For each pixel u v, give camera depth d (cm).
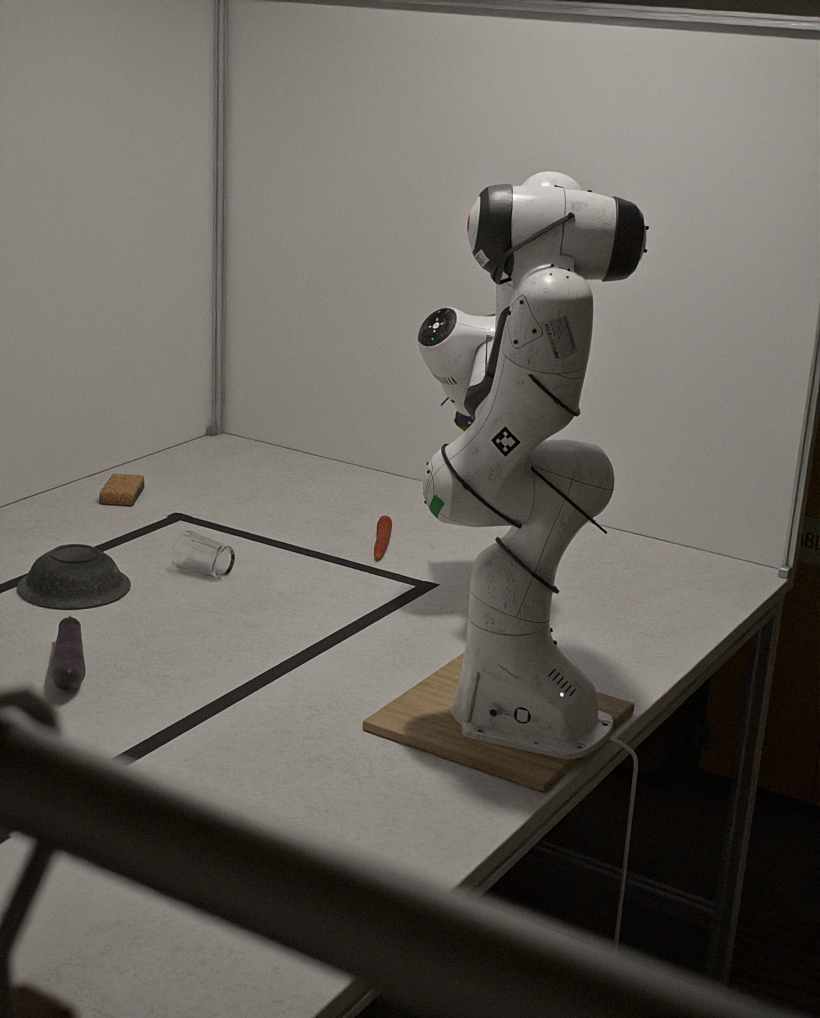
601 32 260.8
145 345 304.2
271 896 26.0
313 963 26.1
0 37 255.1
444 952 24.5
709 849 352.7
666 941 318.2
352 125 292.1
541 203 182.2
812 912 330.8
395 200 291.5
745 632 255.3
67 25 267.4
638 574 263.9
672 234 263.7
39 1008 33.3
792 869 346.5
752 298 259.2
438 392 297.9
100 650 224.5
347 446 313.2
